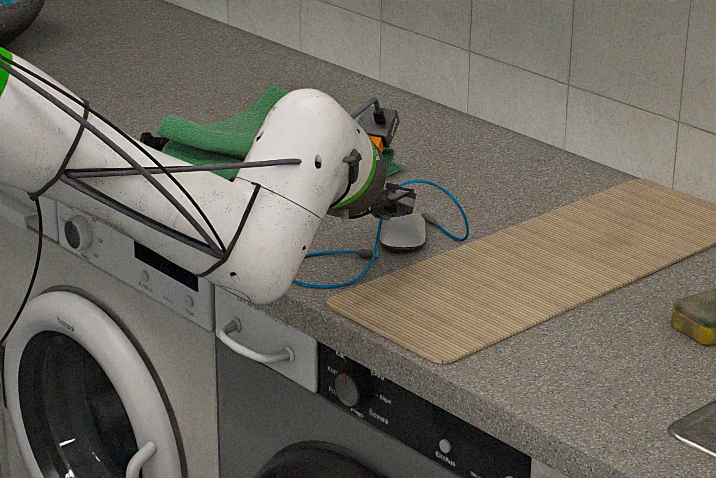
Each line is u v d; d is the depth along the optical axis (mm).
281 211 1763
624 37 2338
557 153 2468
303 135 1768
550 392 1829
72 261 2556
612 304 2024
